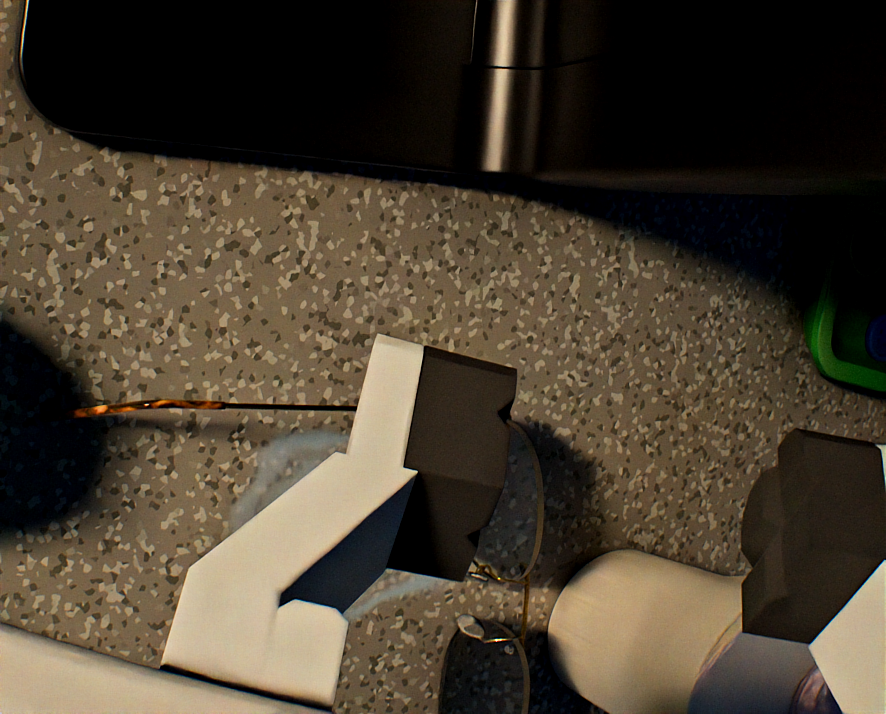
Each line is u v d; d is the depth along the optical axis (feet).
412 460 0.372
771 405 1.578
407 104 1.241
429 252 1.313
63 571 1.118
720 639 1.162
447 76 1.263
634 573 1.364
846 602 0.396
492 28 1.278
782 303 1.581
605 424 1.439
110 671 0.272
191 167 1.179
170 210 1.169
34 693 0.260
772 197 1.565
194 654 0.304
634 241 1.451
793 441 0.420
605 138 1.112
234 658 0.306
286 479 1.236
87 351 1.130
